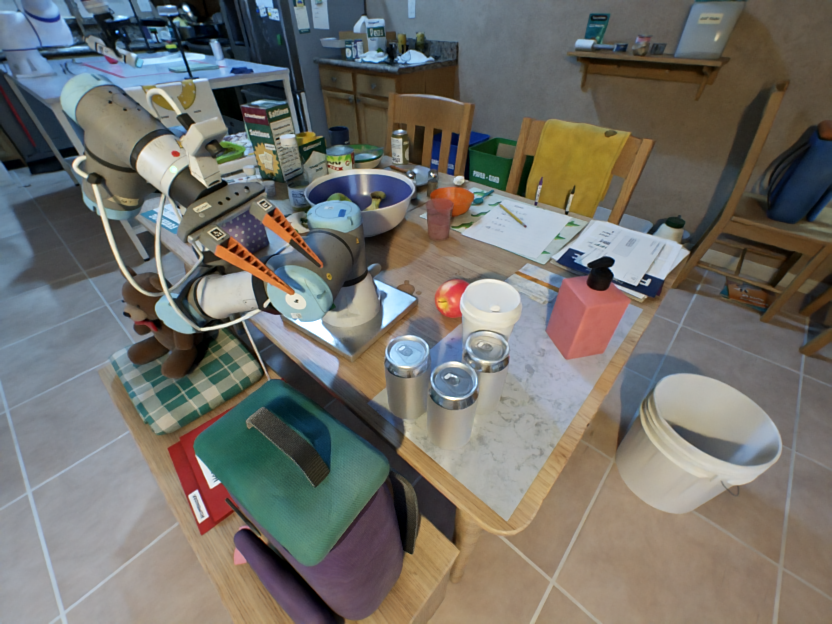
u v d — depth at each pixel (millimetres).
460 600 966
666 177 2138
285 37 2576
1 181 3163
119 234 2518
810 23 1526
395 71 2300
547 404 558
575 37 2097
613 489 1184
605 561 1031
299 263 479
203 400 863
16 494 1182
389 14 2826
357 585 440
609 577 1003
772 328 1760
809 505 1143
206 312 567
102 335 1749
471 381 443
